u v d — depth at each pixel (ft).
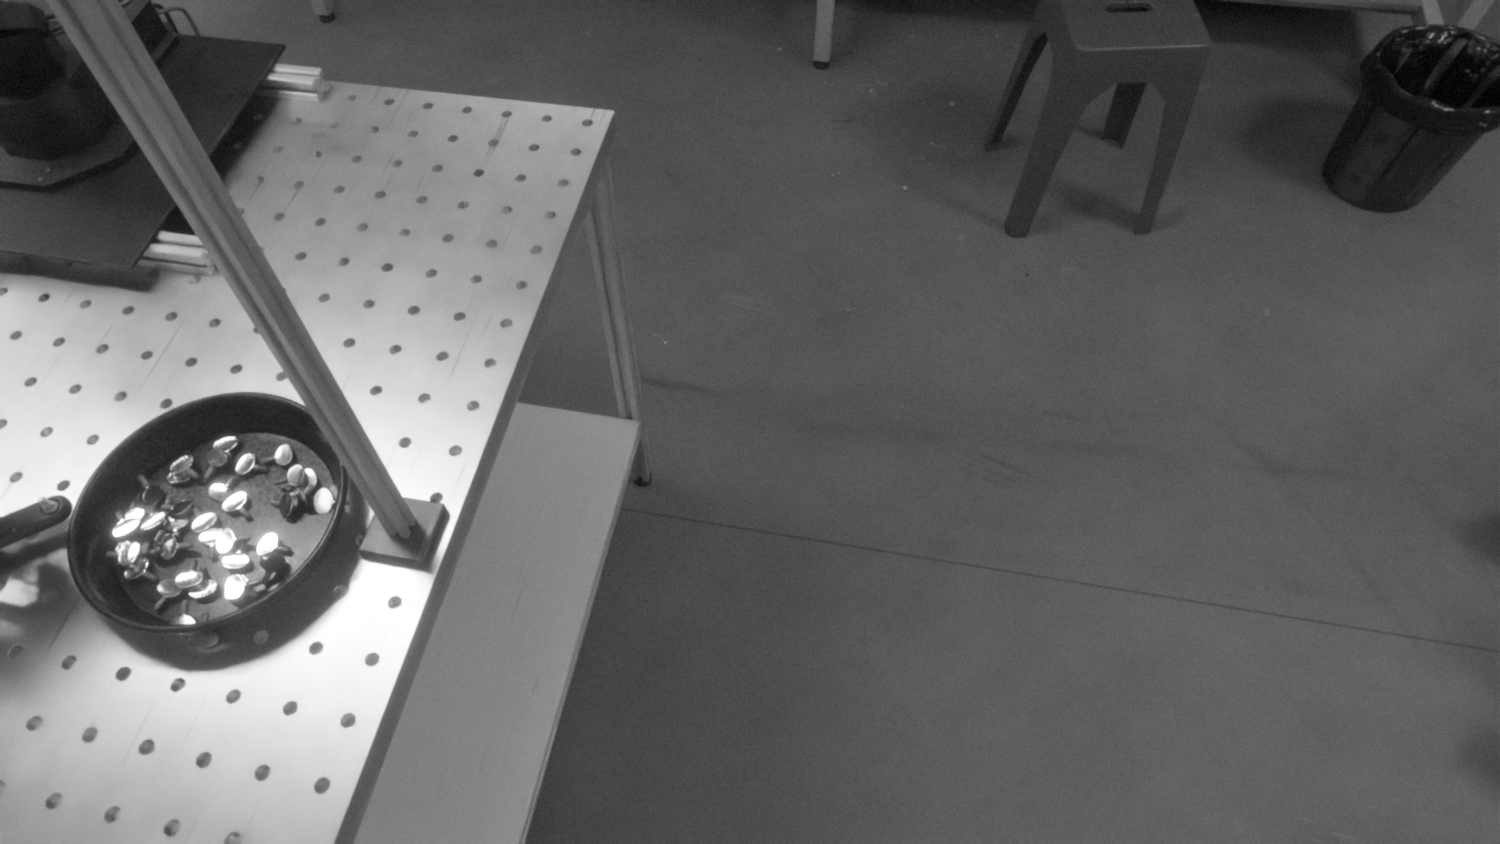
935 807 5.076
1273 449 6.158
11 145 3.650
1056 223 7.270
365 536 2.887
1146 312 6.787
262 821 2.497
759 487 6.146
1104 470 6.121
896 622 5.632
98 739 2.627
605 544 5.183
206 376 3.282
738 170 7.694
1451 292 6.786
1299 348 6.574
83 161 3.670
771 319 6.870
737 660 5.545
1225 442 6.198
